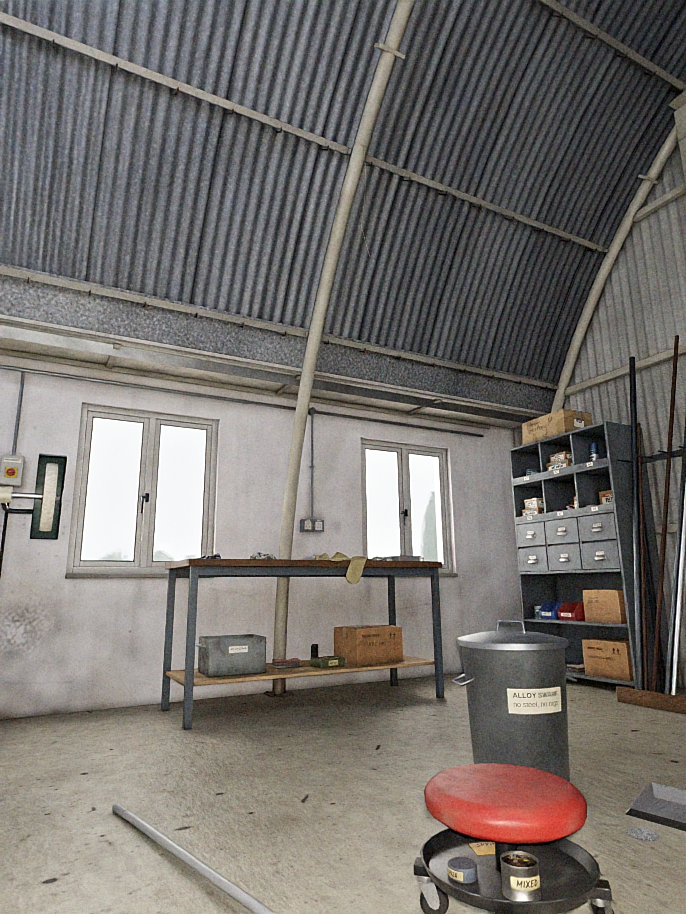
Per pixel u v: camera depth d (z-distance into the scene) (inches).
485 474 209.54
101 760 96.03
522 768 53.80
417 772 88.02
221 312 146.73
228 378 163.85
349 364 165.81
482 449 211.33
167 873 57.75
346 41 133.19
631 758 93.87
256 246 146.40
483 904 42.80
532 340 193.78
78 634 137.83
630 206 179.75
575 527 165.90
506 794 47.12
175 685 145.70
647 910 50.29
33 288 127.82
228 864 59.47
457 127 152.46
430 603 186.97
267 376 158.94
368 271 161.43
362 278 161.19
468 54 144.01
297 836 65.95
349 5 130.09
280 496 169.72
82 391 149.47
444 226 164.82
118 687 139.56
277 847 63.22
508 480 214.33
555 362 200.19
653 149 177.01
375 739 107.19
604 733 109.68
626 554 153.21
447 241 167.02
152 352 144.51
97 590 141.69
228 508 161.54
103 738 110.14
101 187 128.45
